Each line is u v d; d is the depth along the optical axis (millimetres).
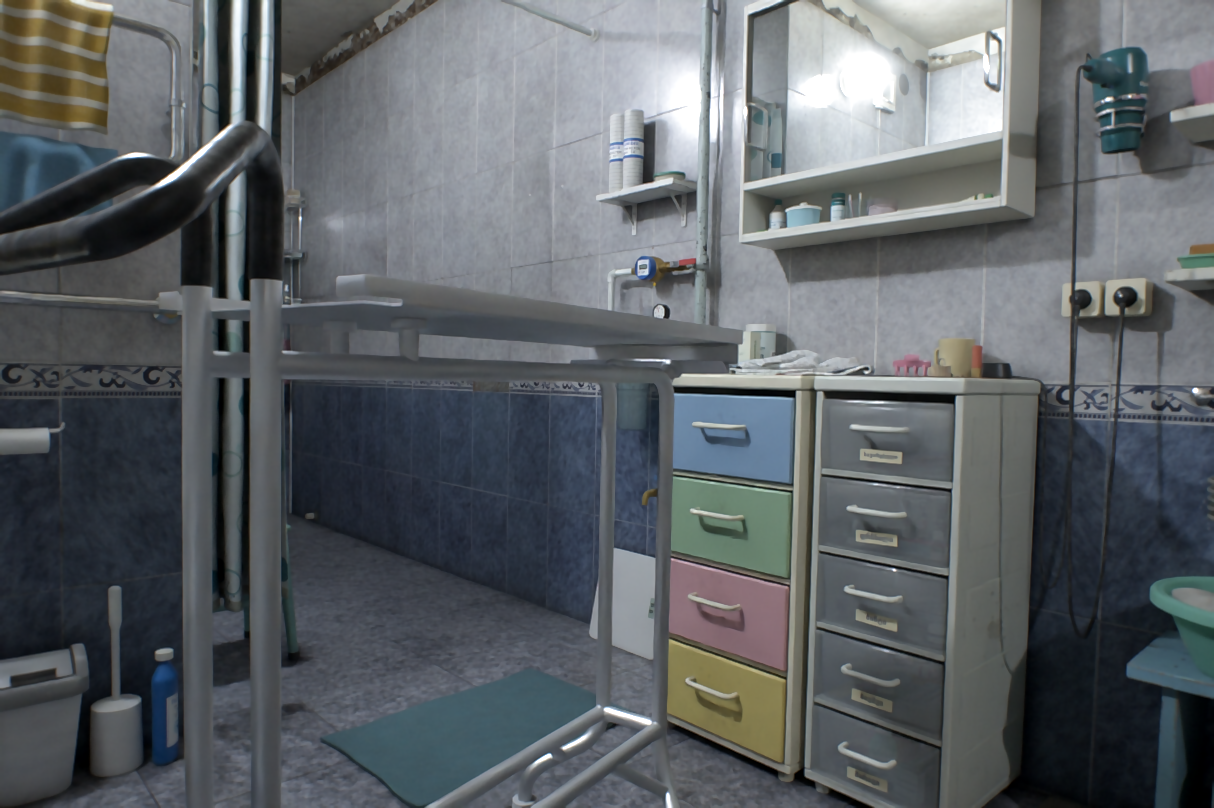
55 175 1523
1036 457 1641
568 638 2564
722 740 1772
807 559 1647
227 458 1875
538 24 2876
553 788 1621
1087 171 1564
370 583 3199
